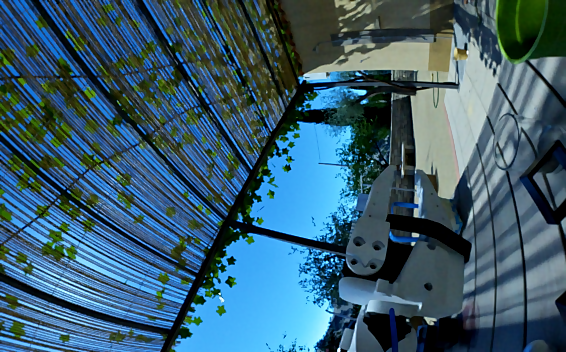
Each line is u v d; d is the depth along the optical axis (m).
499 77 0.302
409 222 0.101
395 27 2.504
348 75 7.884
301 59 3.620
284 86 3.077
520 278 0.200
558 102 0.143
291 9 2.886
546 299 0.133
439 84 2.327
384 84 2.733
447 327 0.374
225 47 1.884
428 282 0.079
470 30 1.529
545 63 0.154
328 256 8.819
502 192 0.308
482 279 0.325
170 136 1.575
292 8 2.866
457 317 0.391
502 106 0.305
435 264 0.082
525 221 0.219
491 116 0.361
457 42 2.018
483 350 0.228
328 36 3.070
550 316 0.117
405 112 9.010
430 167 4.139
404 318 0.085
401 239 0.580
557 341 0.094
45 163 0.813
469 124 1.925
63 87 0.836
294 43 3.395
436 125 3.690
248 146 2.526
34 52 0.652
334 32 2.974
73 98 0.903
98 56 0.976
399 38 2.596
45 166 0.813
